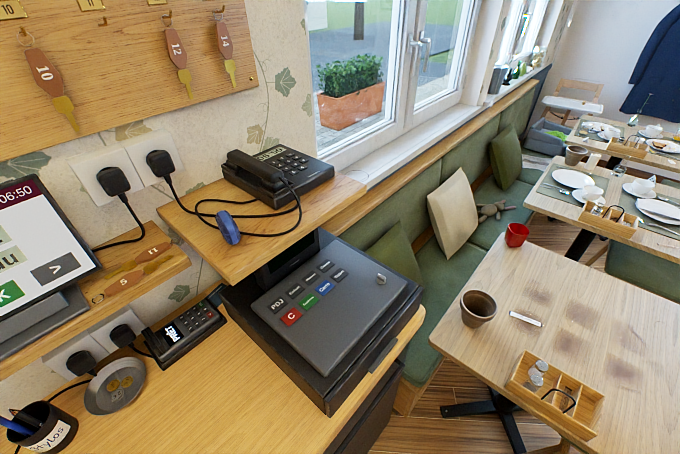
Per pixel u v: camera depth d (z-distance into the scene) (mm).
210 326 705
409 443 1350
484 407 1410
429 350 1222
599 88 2729
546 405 753
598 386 821
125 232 593
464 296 977
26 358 401
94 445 536
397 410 1380
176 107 554
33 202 425
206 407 585
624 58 2642
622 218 1318
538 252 1234
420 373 1159
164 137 542
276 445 534
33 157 444
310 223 571
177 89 542
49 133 434
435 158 1483
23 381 559
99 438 544
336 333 583
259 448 531
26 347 402
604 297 1050
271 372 637
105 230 565
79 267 457
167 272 516
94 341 600
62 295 444
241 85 632
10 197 409
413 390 1172
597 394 764
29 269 420
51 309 432
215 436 546
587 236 1665
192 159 638
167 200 634
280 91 732
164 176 556
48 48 396
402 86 1295
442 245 1598
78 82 435
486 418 1417
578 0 2656
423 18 1202
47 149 453
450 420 1416
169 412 579
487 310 967
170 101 542
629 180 1649
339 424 560
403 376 1177
